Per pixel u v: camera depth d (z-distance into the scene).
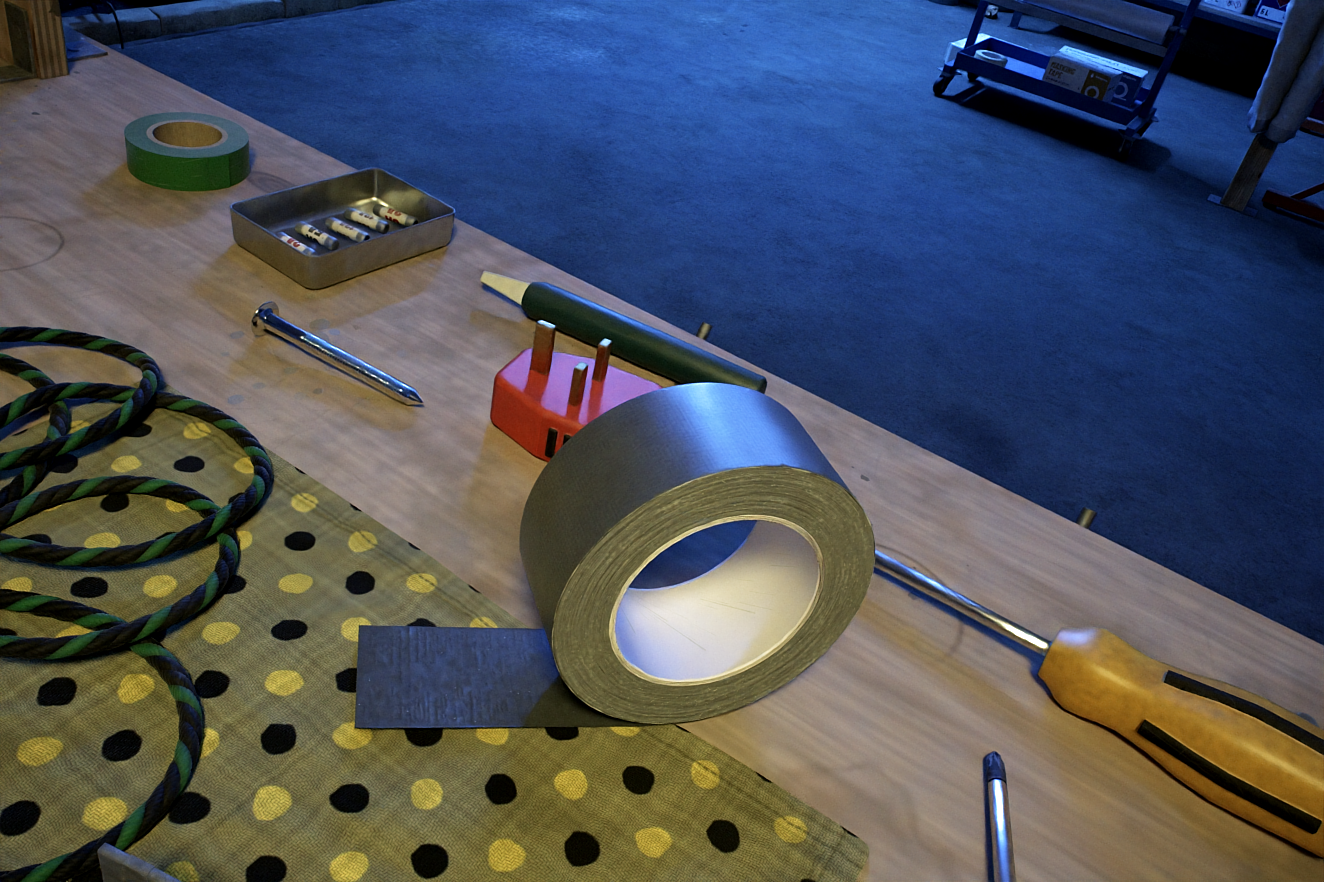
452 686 0.329
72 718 0.300
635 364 0.507
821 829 0.315
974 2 5.245
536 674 0.341
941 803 0.332
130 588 0.341
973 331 2.385
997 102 3.932
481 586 0.372
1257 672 0.408
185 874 0.270
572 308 0.506
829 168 3.059
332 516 0.385
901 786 0.334
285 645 0.333
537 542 0.309
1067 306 2.584
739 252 2.500
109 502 0.370
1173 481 2.026
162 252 0.512
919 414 2.058
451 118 2.853
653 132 3.040
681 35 3.901
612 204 2.591
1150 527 1.888
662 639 0.333
